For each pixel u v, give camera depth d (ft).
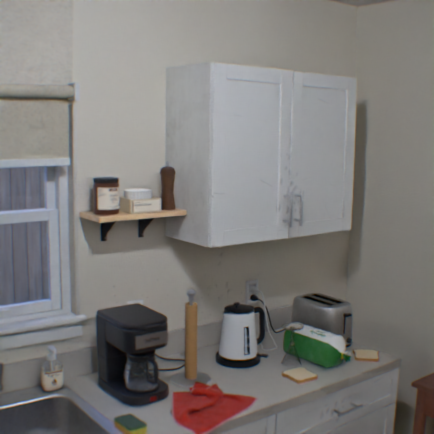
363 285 10.107
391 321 9.689
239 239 7.482
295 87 7.721
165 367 7.790
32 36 6.597
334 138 8.314
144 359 6.683
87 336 7.521
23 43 6.547
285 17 8.801
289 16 8.846
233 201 7.381
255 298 8.992
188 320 7.205
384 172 9.580
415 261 9.239
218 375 7.567
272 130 7.612
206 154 7.156
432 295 9.032
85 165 7.214
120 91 7.361
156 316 6.822
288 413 6.950
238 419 6.451
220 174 7.176
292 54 8.976
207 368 7.788
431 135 8.826
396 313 9.599
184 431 6.097
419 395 8.241
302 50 9.088
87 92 7.101
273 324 9.323
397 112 9.277
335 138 8.327
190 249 8.310
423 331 9.204
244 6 8.323
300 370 7.646
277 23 8.723
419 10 8.765
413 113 9.044
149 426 6.183
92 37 7.038
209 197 7.185
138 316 6.806
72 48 6.907
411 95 9.041
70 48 6.892
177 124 7.590
